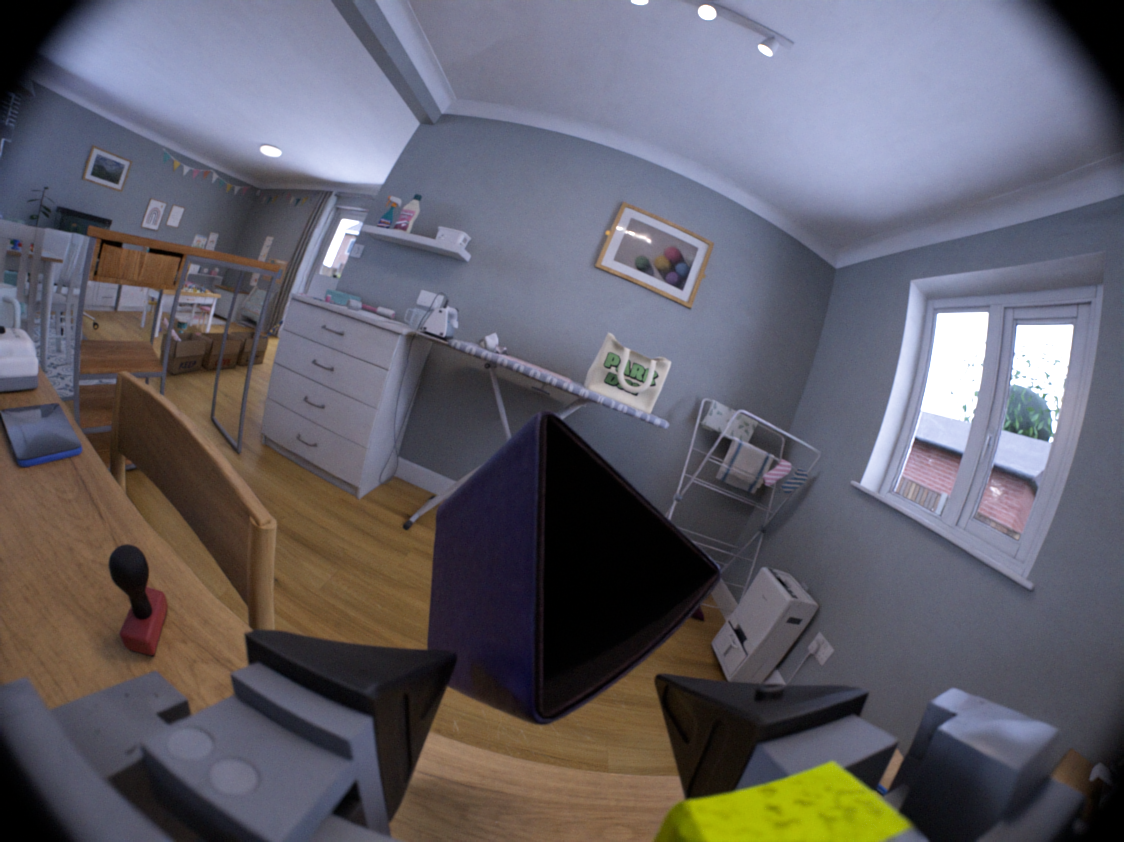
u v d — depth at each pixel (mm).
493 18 809
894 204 985
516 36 943
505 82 1386
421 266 1954
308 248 3976
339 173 3370
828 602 1237
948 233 796
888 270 1316
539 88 1407
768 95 863
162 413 226
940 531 748
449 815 118
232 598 755
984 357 751
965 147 402
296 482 1572
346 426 1649
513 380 2073
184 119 1214
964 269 737
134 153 1195
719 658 1468
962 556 623
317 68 1075
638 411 1647
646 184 1836
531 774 169
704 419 1997
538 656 72
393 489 2011
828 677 997
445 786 138
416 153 1795
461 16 789
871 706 699
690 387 2060
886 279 1337
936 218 816
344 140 2344
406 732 51
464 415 2114
